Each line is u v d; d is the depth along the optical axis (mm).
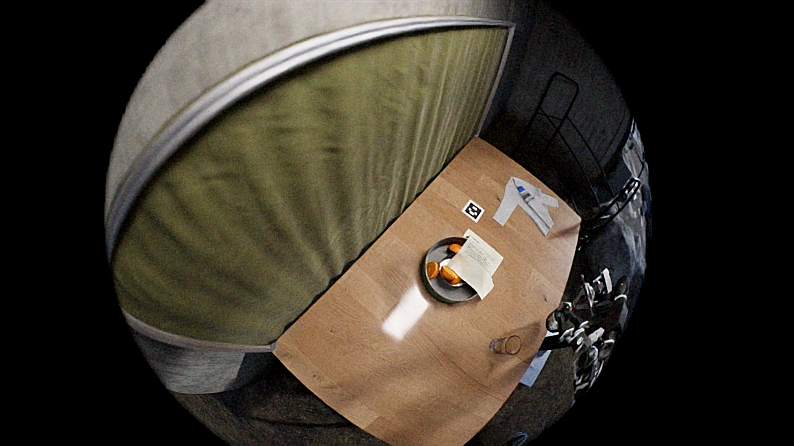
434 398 633
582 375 269
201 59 167
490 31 557
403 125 552
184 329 295
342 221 632
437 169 1096
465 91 744
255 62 188
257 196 322
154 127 163
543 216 1020
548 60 1543
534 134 2411
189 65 157
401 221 997
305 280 665
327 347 733
